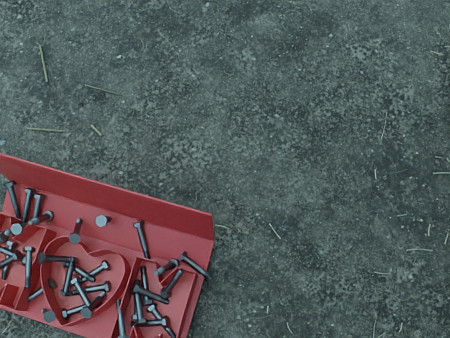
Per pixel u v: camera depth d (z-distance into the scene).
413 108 1.166
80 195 1.026
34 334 1.038
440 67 1.193
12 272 1.066
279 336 1.031
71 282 1.024
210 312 1.047
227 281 1.064
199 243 1.060
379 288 1.054
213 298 1.055
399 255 1.073
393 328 1.031
